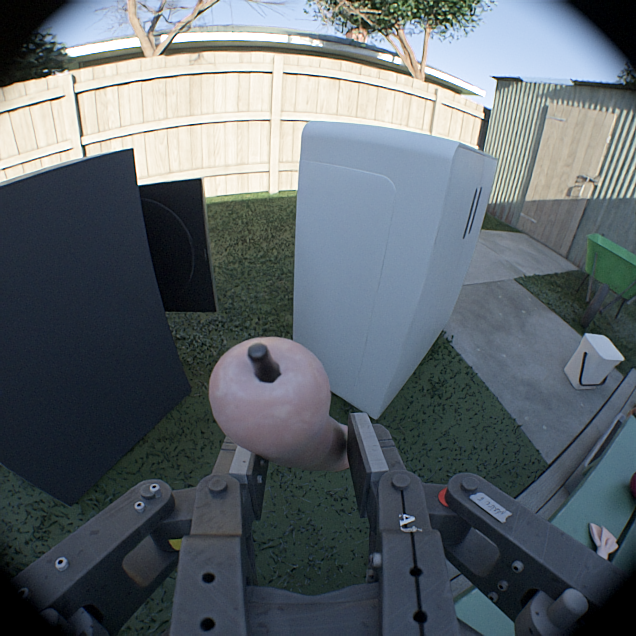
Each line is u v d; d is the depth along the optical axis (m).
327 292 0.793
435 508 0.060
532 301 1.742
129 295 0.623
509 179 3.322
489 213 3.875
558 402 1.011
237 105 2.510
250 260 1.838
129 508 0.050
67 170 0.362
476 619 0.206
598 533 0.255
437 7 2.939
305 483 0.760
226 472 0.076
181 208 0.836
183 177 2.782
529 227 3.203
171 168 2.704
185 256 0.948
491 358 1.243
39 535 0.451
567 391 1.063
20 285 0.354
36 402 0.431
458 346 1.301
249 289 1.565
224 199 3.039
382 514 0.056
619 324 1.630
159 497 0.056
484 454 0.841
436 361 1.213
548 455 0.804
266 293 1.530
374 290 0.686
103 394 0.619
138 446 0.782
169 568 0.052
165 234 0.886
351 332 0.803
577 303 1.828
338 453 0.103
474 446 0.860
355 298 0.737
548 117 2.331
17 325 0.365
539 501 0.665
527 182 3.034
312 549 0.605
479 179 0.697
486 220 3.453
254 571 0.054
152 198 0.798
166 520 0.054
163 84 2.055
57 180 0.353
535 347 1.326
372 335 0.761
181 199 0.817
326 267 0.753
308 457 0.073
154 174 2.663
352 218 0.630
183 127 2.454
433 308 0.845
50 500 0.542
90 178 0.414
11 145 1.647
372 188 0.561
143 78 1.900
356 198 0.598
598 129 1.814
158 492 0.056
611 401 0.990
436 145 0.439
